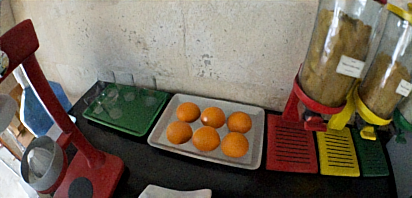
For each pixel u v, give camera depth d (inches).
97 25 19.49
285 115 18.28
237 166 14.98
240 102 22.29
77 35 21.58
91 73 27.09
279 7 13.11
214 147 17.02
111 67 24.57
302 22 13.28
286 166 14.73
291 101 16.76
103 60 23.88
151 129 19.41
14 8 19.61
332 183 13.14
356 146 15.42
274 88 19.34
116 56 22.60
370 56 12.14
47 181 6.92
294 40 14.77
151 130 19.30
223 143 16.84
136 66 22.91
